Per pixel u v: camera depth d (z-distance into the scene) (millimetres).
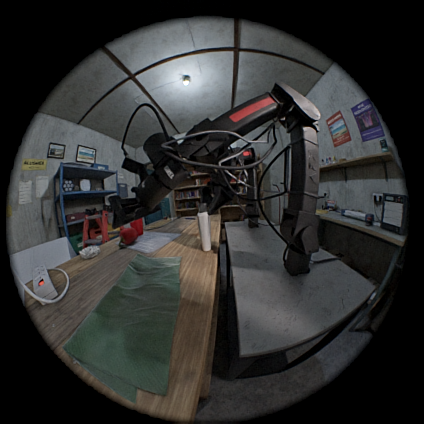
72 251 511
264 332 95
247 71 568
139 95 797
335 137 574
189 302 150
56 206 645
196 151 160
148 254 328
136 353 54
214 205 317
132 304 130
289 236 185
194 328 104
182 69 553
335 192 842
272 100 122
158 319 111
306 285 150
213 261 274
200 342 84
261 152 2026
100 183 1474
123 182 2097
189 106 1299
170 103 1150
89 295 119
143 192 188
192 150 157
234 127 149
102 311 91
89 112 600
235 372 110
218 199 318
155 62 362
